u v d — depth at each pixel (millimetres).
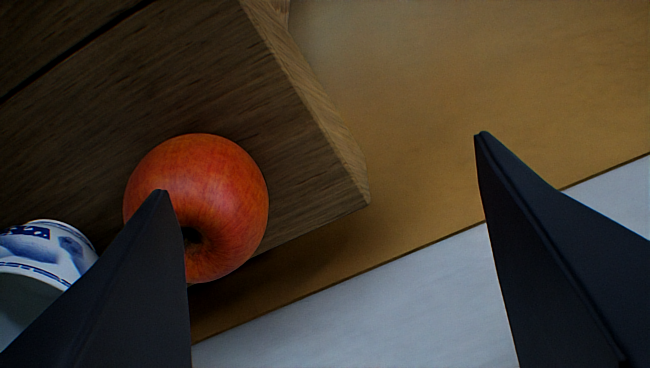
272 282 392
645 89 359
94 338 92
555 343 96
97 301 96
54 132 288
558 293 89
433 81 467
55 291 341
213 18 262
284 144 307
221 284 415
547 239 92
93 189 311
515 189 105
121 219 325
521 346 120
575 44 421
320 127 303
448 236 352
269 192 324
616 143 340
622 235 89
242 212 271
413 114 448
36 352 87
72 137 291
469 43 483
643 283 80
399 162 416
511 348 287
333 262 378
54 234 295
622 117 351
